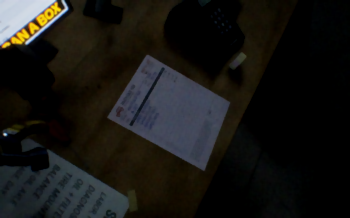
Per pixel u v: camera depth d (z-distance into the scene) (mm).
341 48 1272
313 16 1221
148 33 707
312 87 1572
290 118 1927
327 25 1219
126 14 709
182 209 564
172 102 650
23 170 507
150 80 656
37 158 342
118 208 529
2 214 472
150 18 727
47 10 489
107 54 649
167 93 656
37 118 549
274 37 839
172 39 722
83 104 587
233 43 750
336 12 1151
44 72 392
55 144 540
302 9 1224
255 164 1712
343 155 1769
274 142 1817
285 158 1794
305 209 1696
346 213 1645
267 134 1824
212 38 714
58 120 559
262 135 1810
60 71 600
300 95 1681
